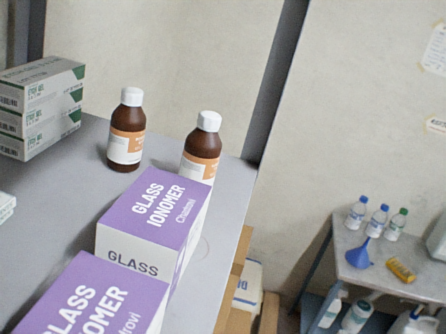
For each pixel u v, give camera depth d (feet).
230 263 1.306
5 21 1.881
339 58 5.117
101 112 3.535
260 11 5.083
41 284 1.039
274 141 5.850
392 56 4.935
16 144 1.529
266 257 6.814
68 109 1.781
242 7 5.112
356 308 5.812
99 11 2.864
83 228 1.294
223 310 4.158
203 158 1.503
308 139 5.717
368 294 6.700
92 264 0.851
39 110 1.554
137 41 3.842
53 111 1.660
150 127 5.297
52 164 1.597
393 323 6.369
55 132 1.733
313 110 5.513
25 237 1.186
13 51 2.035
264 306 6.640
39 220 1.274
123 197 1.108
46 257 1.135
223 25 5.274
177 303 1.101
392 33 4.808
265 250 6.753
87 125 1.994
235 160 2.007
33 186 1.432
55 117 1.693
